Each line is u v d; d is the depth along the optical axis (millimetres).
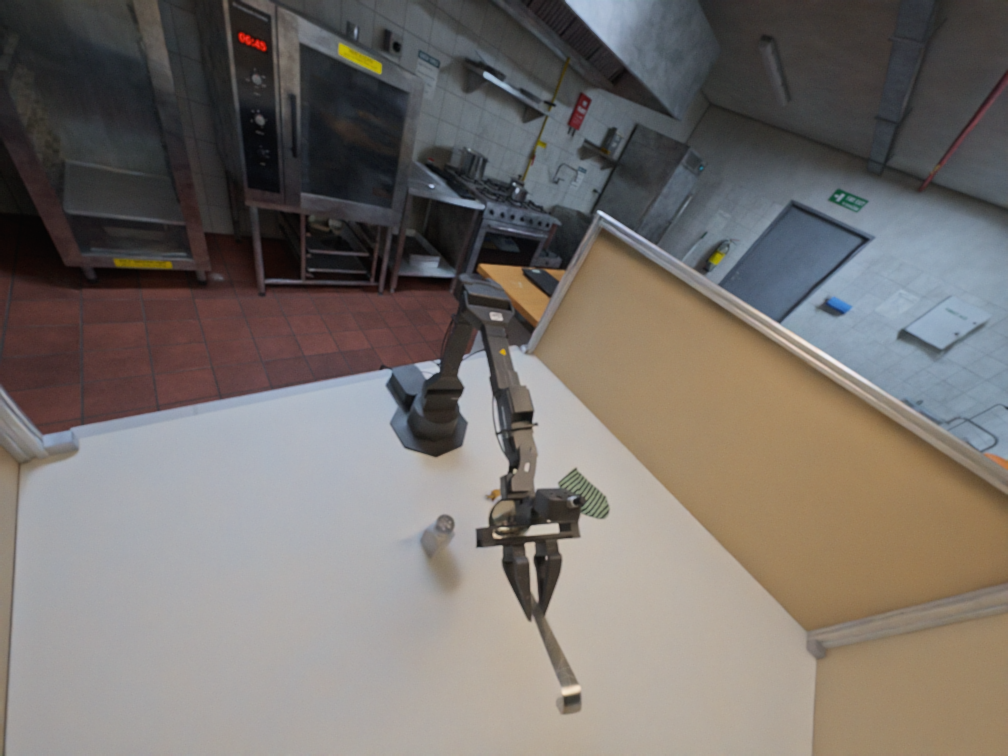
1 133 1188
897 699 634
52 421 1185
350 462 726
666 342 990
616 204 4427
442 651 551
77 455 549
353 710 464
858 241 3977
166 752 384
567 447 1042
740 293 4924
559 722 544
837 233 4090
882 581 756
